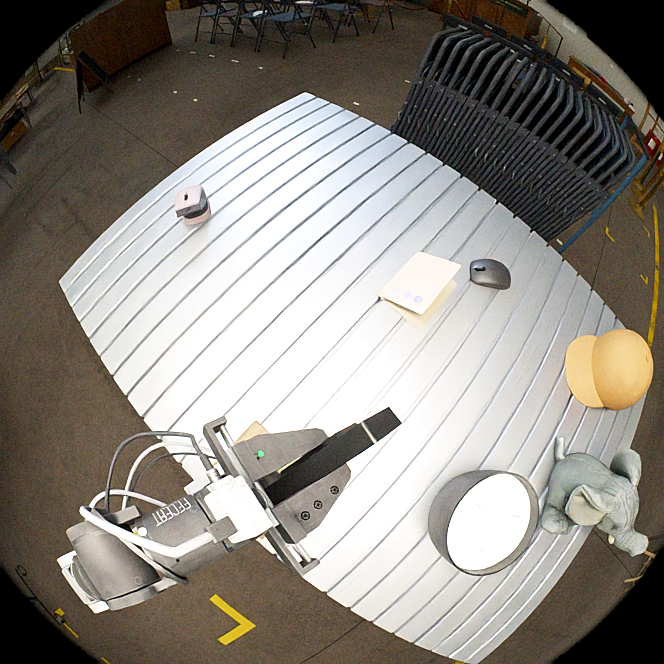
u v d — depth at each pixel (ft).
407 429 1.766
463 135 3.716
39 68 9.788
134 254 2.112
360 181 2.330
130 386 1.807
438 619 1.384
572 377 1.831
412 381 1.854
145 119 6.912
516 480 1.282
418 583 1.458
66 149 6.805
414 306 1.839
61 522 3.700
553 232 3.989
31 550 3.290
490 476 1.218
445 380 1.857
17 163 7.064
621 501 0.975
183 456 1.688
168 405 1.780
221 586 3.647
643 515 3.613
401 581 1.467
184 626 3.297
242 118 6.665
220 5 7.111
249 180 2.325
